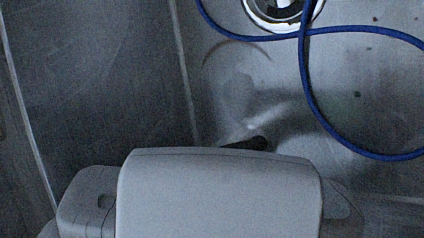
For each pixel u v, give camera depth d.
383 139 0.243
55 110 0.237
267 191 0.082
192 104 0.363
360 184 0.267
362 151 0.252
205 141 0.369
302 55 0.256
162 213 0.082
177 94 0.351
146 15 0.309
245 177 0.082
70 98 0.248
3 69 0.217
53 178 0.237
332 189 0.198
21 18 0.210
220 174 0.082
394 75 0.224
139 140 0.309
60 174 0.242
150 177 0.082
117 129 0.288
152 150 0.092
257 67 0.297
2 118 0.249
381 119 0.240
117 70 0.285
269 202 0.082
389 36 0.217
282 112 0.296
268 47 0.284
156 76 0.324
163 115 0.335
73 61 0.248
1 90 0.234
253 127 0.311
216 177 0.082
